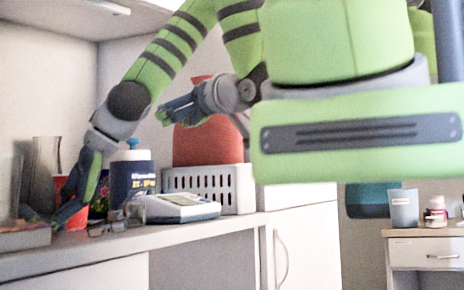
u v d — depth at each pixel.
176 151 1.565
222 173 1.484
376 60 0.581
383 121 0.540
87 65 1.766
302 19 0.576
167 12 1.539
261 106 0.590
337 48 0.573
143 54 1.167
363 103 0.551
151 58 1.158
